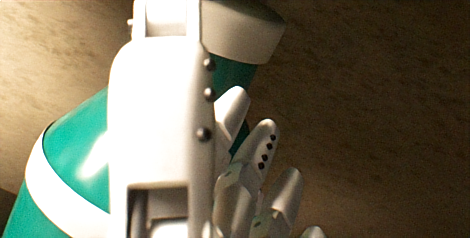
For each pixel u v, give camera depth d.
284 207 0.247
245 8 0.328
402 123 0.477
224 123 0.239
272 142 0.264
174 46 0.129
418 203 0.484
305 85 0.478
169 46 0.129
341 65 0.475
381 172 0.483
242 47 0.316
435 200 0.483
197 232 0.113
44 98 0.493
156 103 0.121
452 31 0.466
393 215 0.486
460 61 0.468
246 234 0.212
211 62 0.128
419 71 0.471
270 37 0.323
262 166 0.246
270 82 0.480
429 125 0.476
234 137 0.242
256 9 0.338
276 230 0.236
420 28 0.467
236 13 0.311
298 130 0.483
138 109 0.120
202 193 0.117
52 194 0.306
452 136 0.476
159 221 0.117
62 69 0.489
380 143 0.480
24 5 0.485
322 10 0.471
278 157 0.486
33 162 0.326
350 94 0.477
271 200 0.249
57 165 0.313
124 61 0.127
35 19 0.486
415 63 0.471
